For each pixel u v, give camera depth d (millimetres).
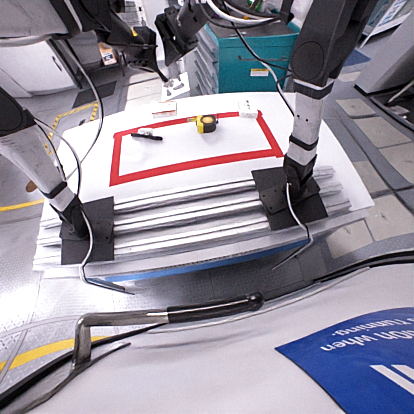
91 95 2325
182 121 768
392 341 120
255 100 832
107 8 299
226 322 547
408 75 2101
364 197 599
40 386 183
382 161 1665
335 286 519
